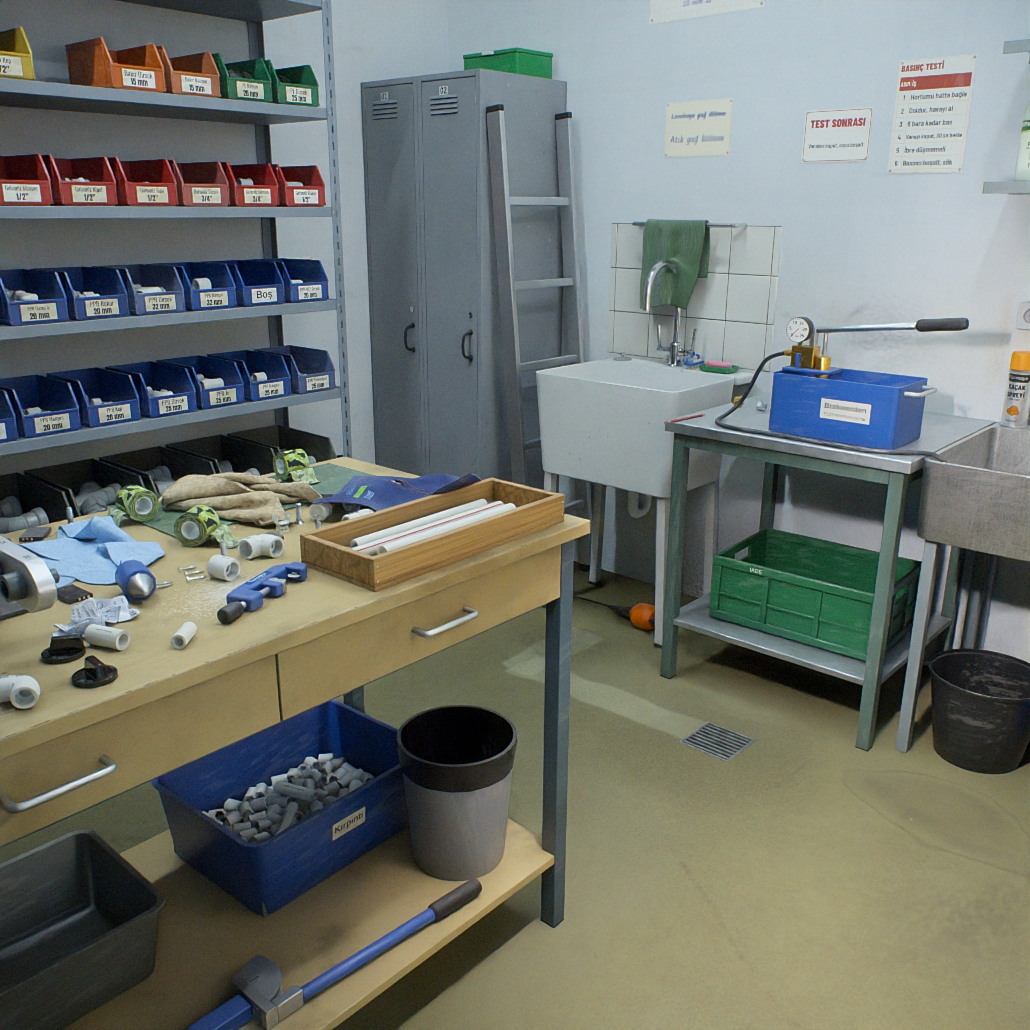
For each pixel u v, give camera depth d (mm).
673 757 2567
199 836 1790
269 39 3246
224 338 3352
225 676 1230
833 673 2615
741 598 2855
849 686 2953
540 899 2039
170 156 3076
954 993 1800
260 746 2038
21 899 1679
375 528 1589
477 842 1810
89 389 2893
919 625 2486
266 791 2013
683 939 1930
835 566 3004
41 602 1103
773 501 3274
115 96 2532
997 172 2645
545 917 1966
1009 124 2600
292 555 1541
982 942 1926
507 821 2013
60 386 2676
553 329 3716
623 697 2880
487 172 3287
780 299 3140
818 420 2533
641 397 2990
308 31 3348
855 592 2622
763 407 2897
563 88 3480
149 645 1224
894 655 2700
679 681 2978
